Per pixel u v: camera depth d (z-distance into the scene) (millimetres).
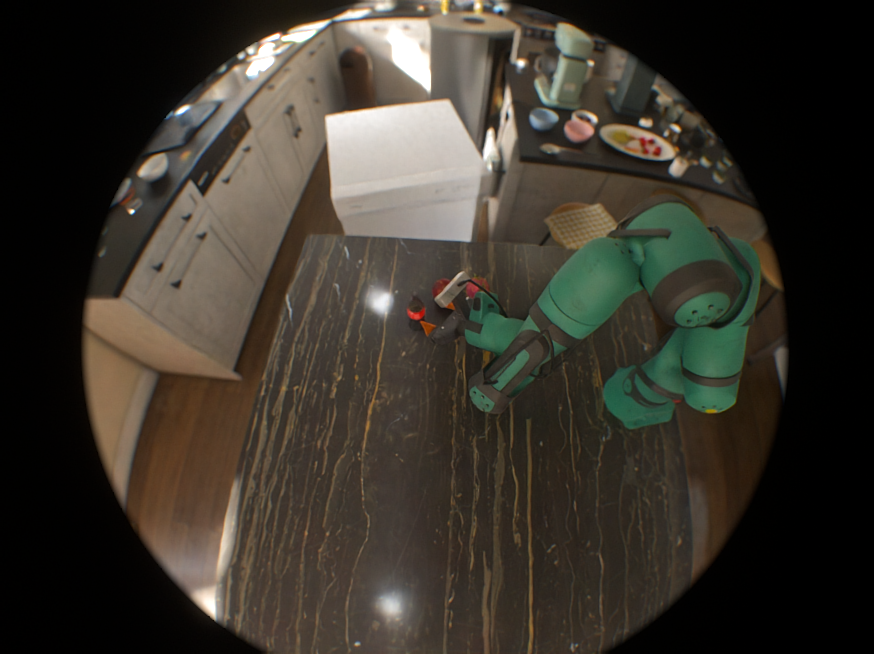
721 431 1575
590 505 757
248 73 1702
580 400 878
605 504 757
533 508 756
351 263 1085
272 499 756
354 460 804
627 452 814
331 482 779
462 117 1907
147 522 1333
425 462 804
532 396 883
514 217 1847
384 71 2547
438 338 743
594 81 1498
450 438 831
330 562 698
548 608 655
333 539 721
